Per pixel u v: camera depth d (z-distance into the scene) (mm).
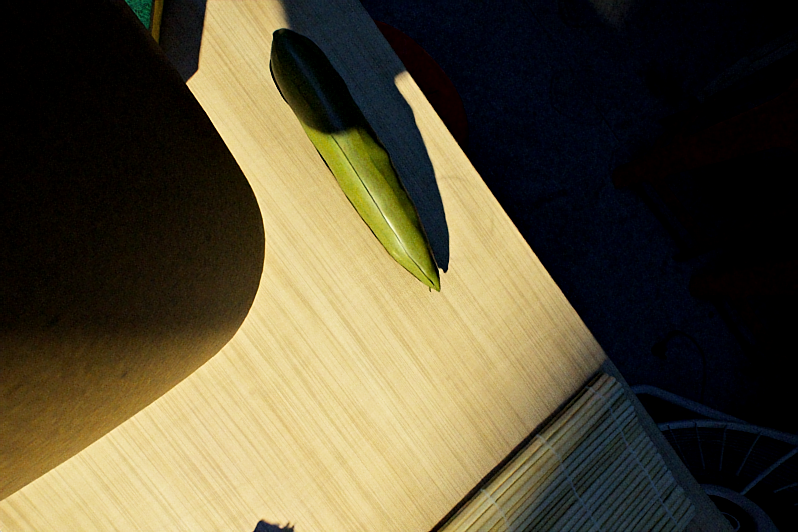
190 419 248
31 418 59
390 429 282
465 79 1260
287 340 270
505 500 289
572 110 1368
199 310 92
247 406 258
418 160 318
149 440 240
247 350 262
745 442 978
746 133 1082
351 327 284
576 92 1385
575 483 307
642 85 1482
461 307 311
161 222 71
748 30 1682
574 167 1335
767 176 1395
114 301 64
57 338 56
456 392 299
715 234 1481
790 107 1028
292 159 289
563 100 1363
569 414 315
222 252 97
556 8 1414
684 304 1389
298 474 261
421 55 678
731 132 1107
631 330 1307
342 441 271
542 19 1388
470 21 1298
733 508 804
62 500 226
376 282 294
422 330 299
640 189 1406
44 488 224
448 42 1262
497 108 1280
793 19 1748
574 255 1285
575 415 315
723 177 1536
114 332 66
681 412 1318
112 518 230
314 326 276
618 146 1405
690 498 346
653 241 1389
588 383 334
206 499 244
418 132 322
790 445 923
